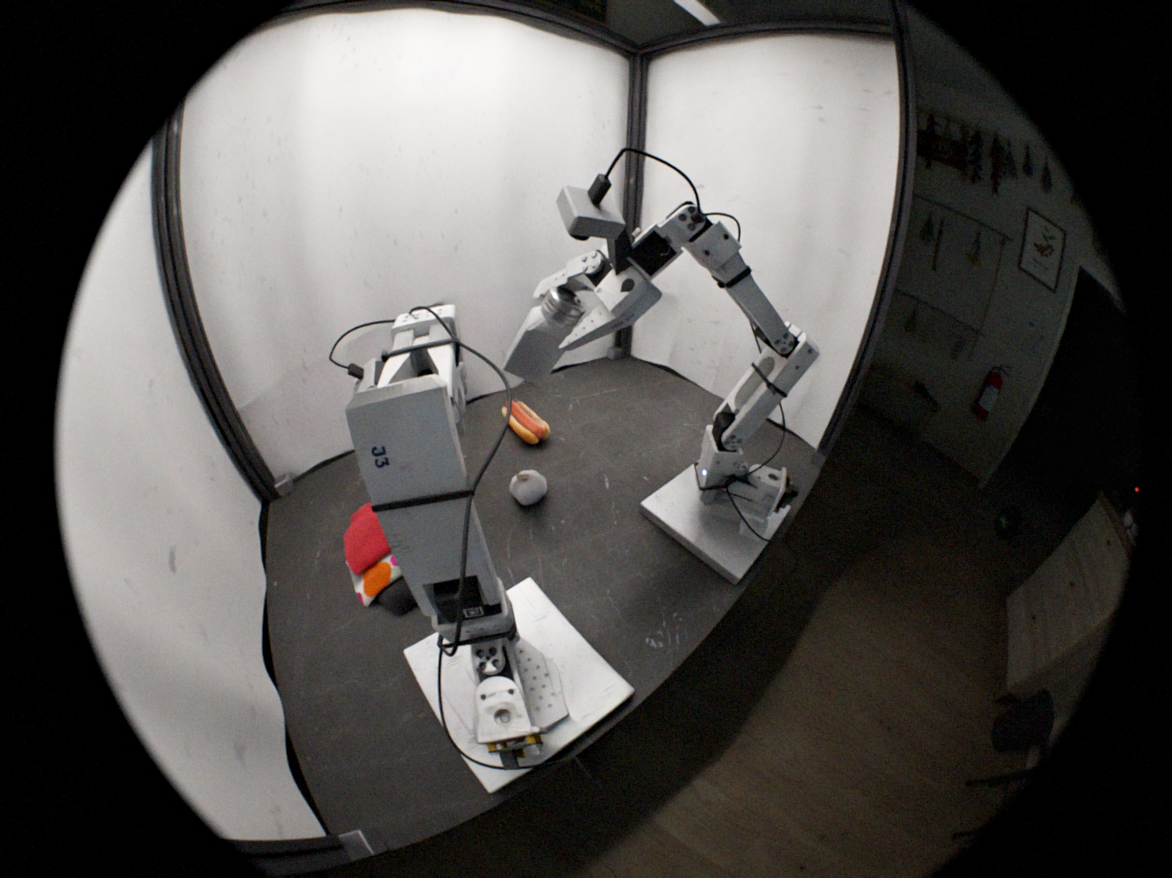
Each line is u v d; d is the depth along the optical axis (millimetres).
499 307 578
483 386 658
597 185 150
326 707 174
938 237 1030
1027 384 880
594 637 289
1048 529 893
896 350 1830
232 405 278
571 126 436
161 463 115
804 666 787
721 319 614
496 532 389
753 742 611
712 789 509
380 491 136
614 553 373
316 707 169
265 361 319
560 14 204
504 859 321
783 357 264
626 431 574
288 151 167
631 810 477
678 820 440
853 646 803
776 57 210
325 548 330
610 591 332
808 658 807
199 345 191
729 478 357
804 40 149
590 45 304
